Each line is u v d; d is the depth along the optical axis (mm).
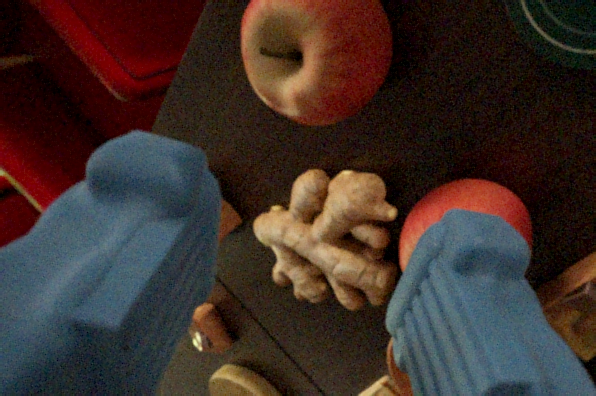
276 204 375
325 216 313
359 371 469
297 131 317
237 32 291
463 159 266
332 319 436
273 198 373
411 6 229
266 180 364
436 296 81
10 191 1338
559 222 259
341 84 210
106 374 54
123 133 764
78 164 781
